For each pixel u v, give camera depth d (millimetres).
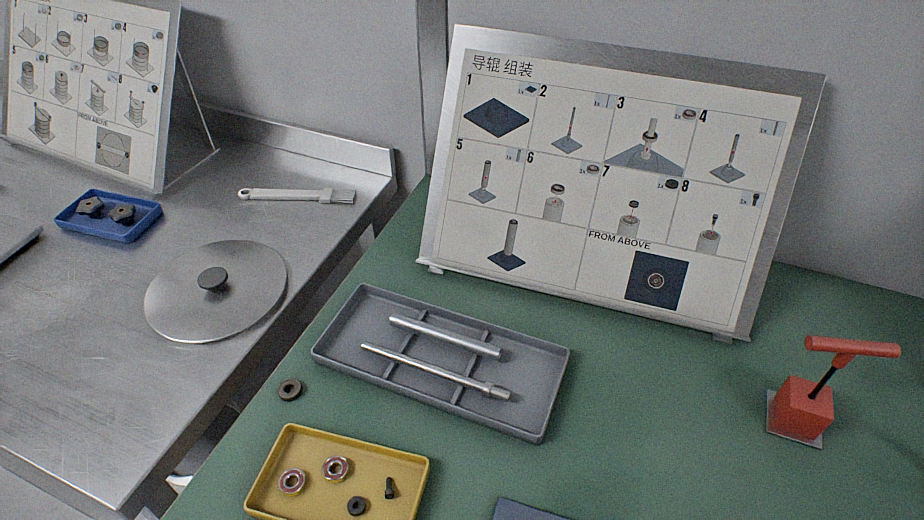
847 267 802
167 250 872
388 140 988
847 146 693
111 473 611
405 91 903
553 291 760
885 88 634
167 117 929
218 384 696
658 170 701
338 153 1021
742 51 669
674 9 668
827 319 742
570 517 559
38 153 1072
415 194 941
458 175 773
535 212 753
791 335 723
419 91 893
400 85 899
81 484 602
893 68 618
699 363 693
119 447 634
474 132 756
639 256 727
